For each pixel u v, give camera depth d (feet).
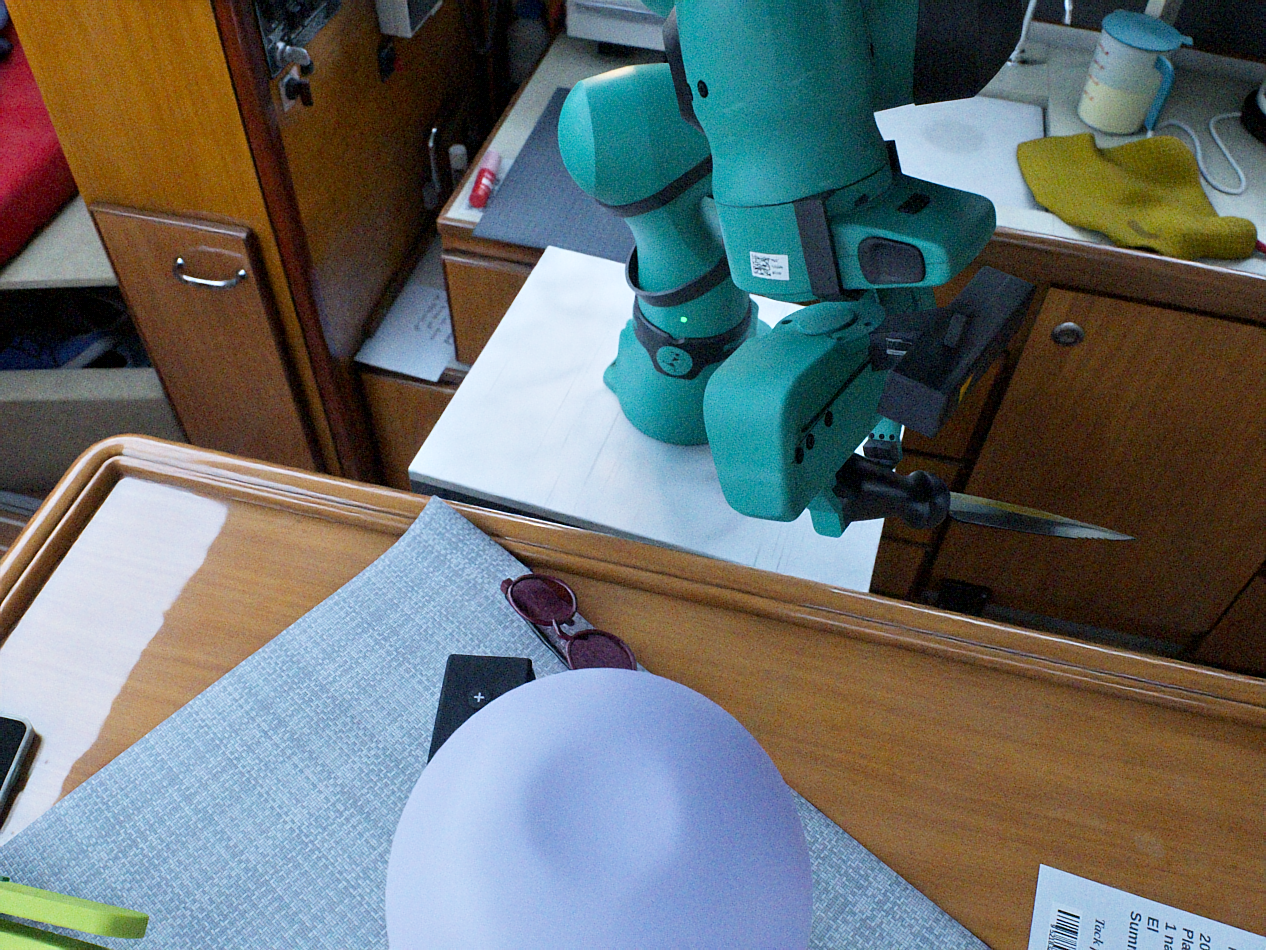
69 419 6.011
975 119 4.954
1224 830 2.229
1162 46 4.490
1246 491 4.924
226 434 5.936
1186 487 4.998
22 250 5.494
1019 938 2.071
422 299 5.986
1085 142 4.603
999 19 1.712
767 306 4.102
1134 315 4.358
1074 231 4.319
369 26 5.052
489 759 1.366
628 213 2.917
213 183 4.622
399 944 1.333
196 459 2.726
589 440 3.604
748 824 1.336
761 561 3.299
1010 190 4.583
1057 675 2.437
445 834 1.317
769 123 1.549
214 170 4.564
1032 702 2.418
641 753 1.356
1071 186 4.501
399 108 5.584
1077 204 4.388
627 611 2.532
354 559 2.600
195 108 4.332
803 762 2.299
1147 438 4.833
